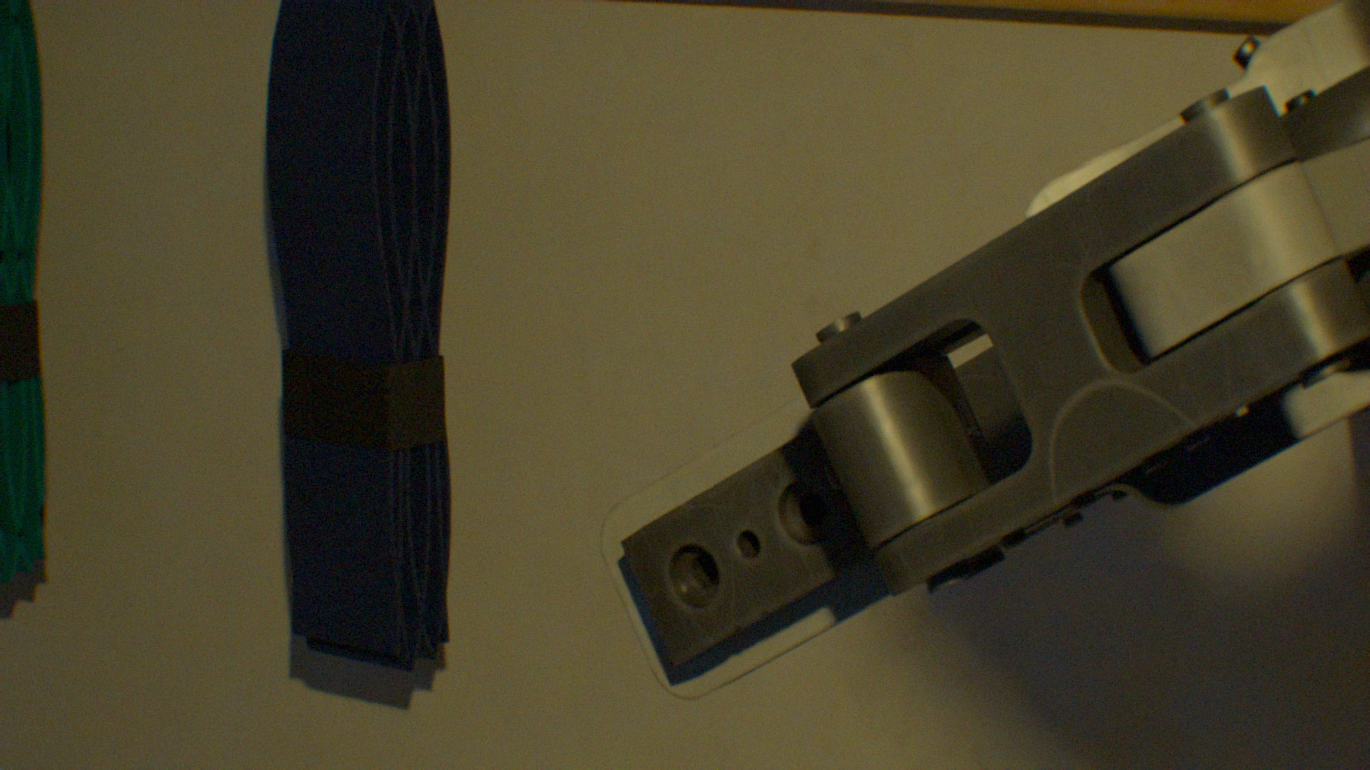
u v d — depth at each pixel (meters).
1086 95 1.161
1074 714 1.189
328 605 1.315
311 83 1.286
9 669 1.537
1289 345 0.376
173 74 1.434
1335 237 0.383
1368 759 1.119
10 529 1.444
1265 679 1.140
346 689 1.406
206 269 1.433
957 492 0.405
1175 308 0.382
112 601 1.490
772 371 1.255
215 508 1.443
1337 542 1.119
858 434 0.404
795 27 1.234
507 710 1.352
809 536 0.433
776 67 1.241
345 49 1.276
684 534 0.439
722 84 1.257
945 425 0.409
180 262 1.442
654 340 1.288
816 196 1.235
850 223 1.227
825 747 1.257
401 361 1.286
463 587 1.360
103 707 1.500
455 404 1.353
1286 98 0.422
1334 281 0.377
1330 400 0.419
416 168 1.295
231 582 1.442
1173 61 1.139
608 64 1.289
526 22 1.312
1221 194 0.378
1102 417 0.388
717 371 1.271
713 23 1.256
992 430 0.513
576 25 1.296
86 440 1.490
